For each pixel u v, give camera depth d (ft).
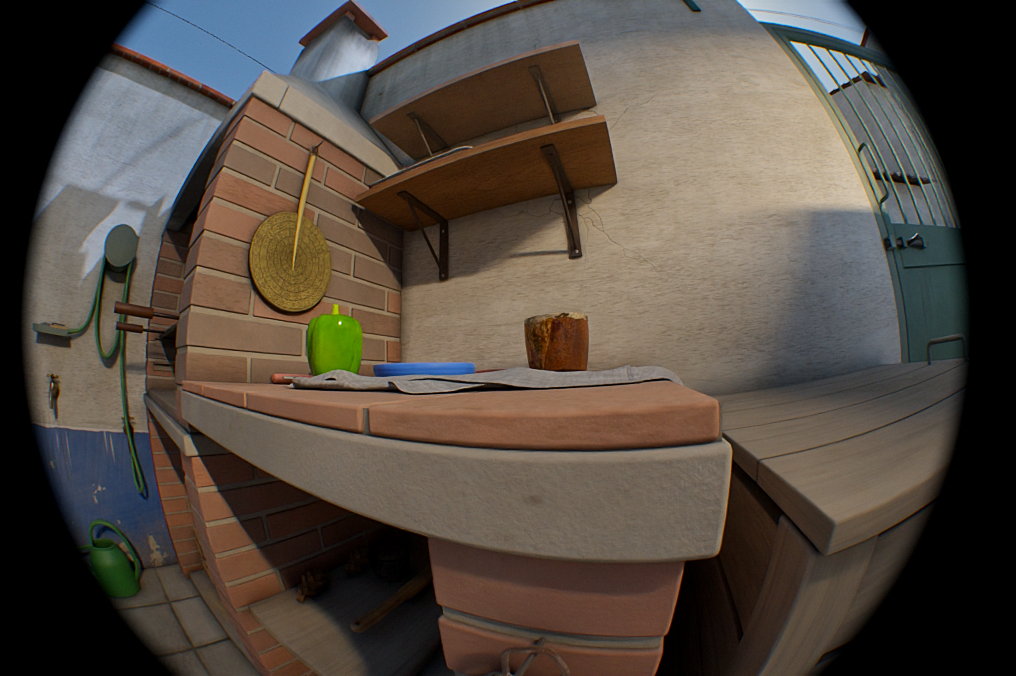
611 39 2.318
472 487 0.376
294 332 1.802
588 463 0.325
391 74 3.632
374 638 1.038
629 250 2.114
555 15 2.635
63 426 0.977
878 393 0.590
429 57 3.351
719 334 1.798
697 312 1.878
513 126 2.631
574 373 1.142
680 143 2.003
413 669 0.810
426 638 1.101
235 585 0.978
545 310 2.317
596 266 2.200
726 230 1.827
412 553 2.054
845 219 1.353
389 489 0.428
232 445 0.688
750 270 1.734
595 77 2.351
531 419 0.364
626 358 2.045
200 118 2.956
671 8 2.042
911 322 0.962
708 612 0.616
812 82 1.379
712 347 1.810
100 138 1.266
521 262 2.437
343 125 2.161
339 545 1.794
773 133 1.646
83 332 1.517
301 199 1.833
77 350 1.401
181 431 1.078
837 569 0.173
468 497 0.376
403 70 3.527
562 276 2.294
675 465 0.286
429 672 0.844
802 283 1.544
